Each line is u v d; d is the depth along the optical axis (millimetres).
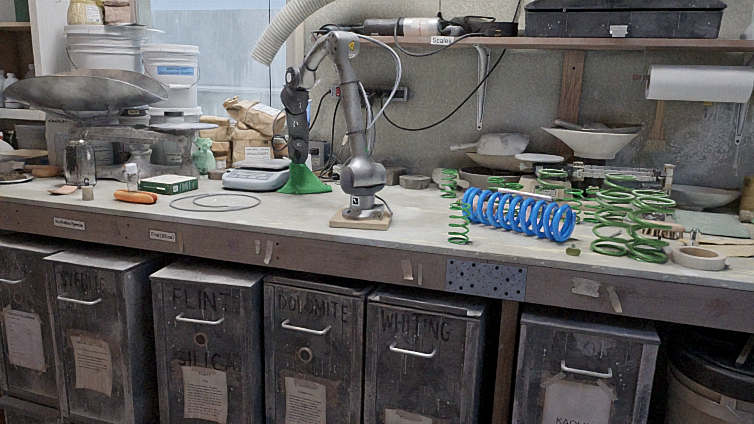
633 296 1210
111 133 1927
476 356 1309
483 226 1510
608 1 1605
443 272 1331
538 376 1310
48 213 1672
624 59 1851
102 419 1687
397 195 1882
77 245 1759
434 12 2006
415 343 1363
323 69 2176
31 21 2197
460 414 1353
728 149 1812
